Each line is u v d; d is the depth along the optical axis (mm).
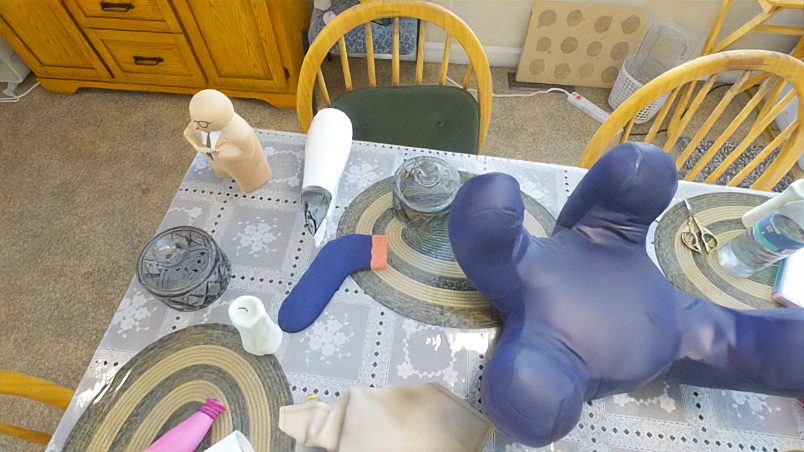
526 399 422
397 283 693
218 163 711
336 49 1531
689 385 574
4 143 1807
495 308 653
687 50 2001
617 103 1976
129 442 565
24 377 682
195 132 693
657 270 605
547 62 1994
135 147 1812
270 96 1895
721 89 2092
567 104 2010
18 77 1986
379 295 682
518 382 427
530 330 556
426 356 636
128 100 1957
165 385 603
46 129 1854
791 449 505
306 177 672
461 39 845
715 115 830
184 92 1911
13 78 1946
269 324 588
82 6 1567
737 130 1948
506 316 631
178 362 620
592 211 626
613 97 1966
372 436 555
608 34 1893
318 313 659
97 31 1648
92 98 1958
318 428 570
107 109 1924
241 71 1771
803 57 1640
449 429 583
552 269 586
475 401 605
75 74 1848
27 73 1973
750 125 1967
